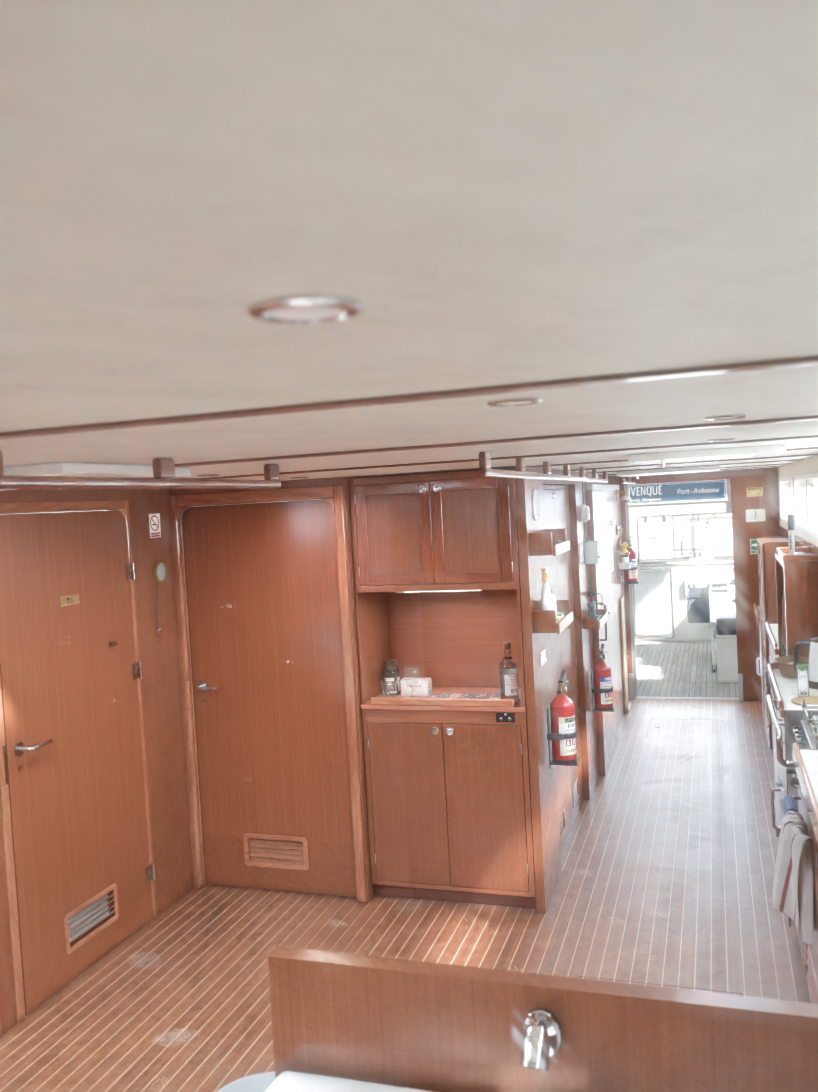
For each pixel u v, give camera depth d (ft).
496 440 7.189
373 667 14.511
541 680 13.752
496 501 13.251
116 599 13.319
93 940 12.546
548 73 1.018
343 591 13.863
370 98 1.057
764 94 1.104
